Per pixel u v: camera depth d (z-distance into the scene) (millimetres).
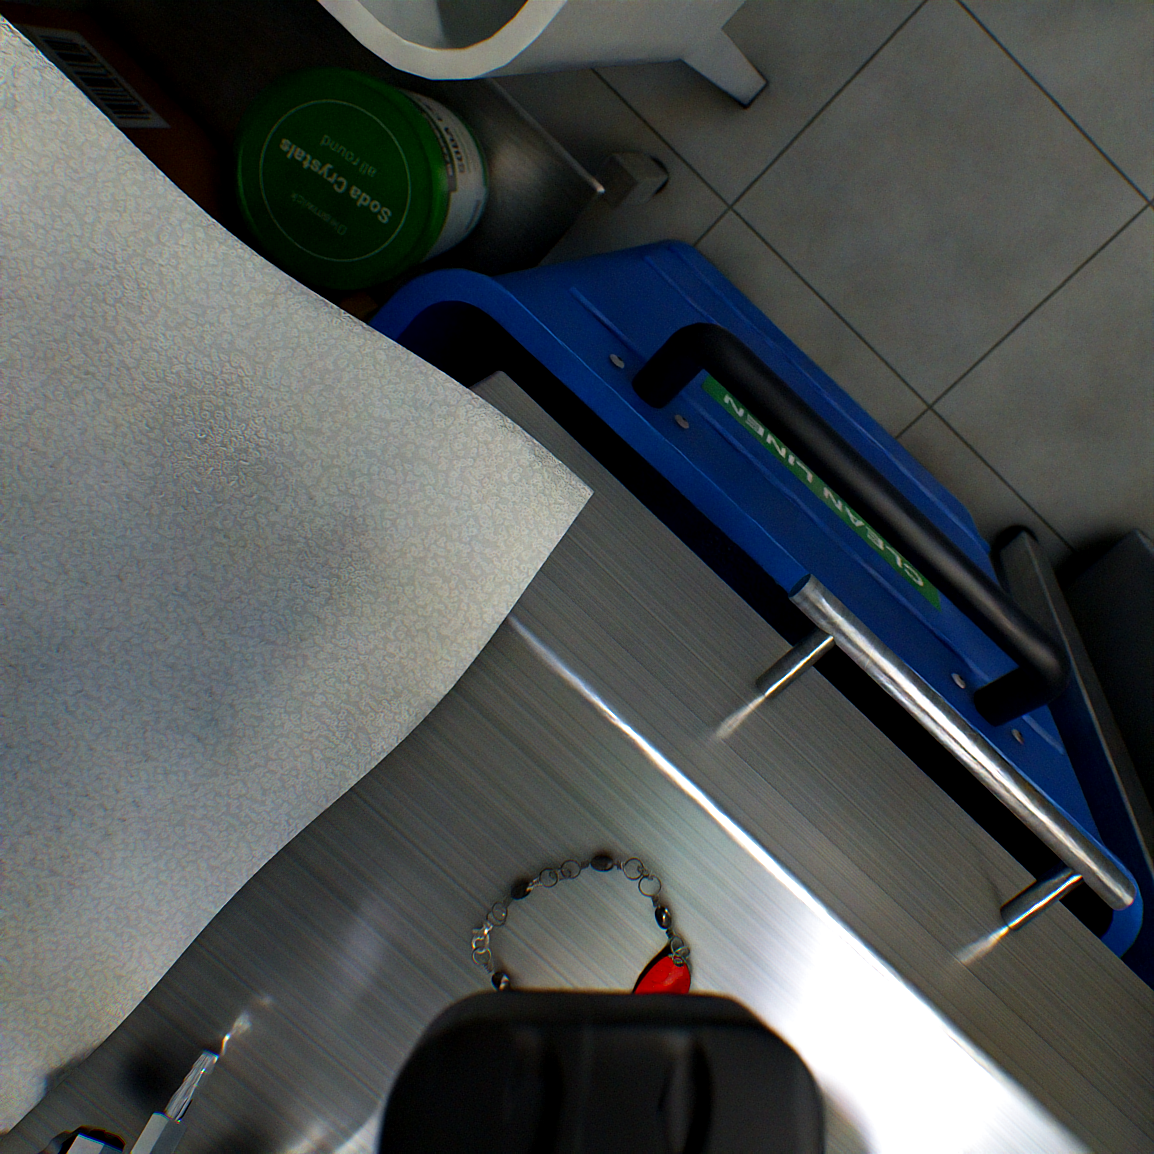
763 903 315
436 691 304
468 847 322
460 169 896
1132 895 400
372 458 290
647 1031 120
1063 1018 387
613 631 349
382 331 496
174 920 335
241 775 318
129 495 301
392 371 296
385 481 290
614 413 493
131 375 287
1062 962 421
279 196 853
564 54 350
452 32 348
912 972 324
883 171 1128
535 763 312
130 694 317
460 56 304
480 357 705
